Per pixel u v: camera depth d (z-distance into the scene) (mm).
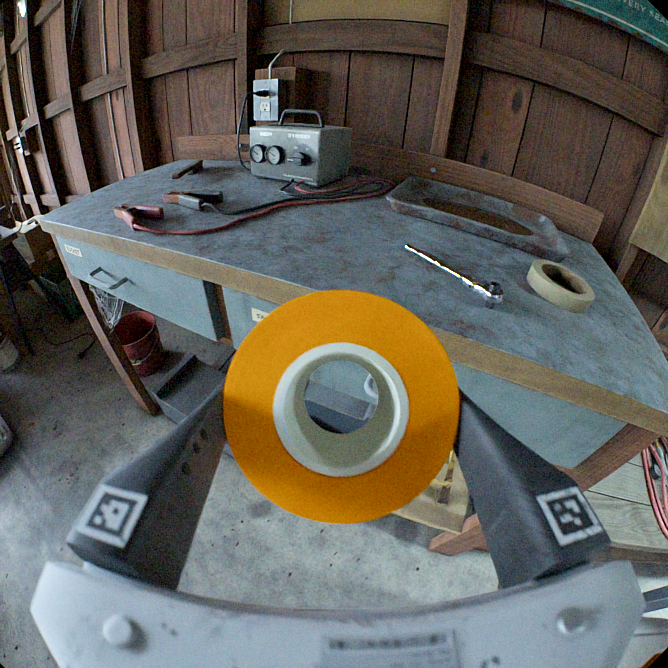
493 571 762
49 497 807
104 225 485
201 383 1117
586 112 478
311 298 114
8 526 658
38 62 906
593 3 249
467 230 505
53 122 1227
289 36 621
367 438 137
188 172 750
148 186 684
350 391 432
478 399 340
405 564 808
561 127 539
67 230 520
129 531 52
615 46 322
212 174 747
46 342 1421
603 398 252
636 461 619
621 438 287
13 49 847
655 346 302
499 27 445
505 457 77
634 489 552
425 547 849
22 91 1134
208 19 663
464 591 722
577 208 566
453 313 319
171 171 811
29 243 1390
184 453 80
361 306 113
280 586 745
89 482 899
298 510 104
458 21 433
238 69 697
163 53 749
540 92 510
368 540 872
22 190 1880
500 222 571
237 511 921
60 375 1259
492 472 79
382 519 928
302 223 479
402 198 608
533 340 293
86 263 571
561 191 640
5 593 464
